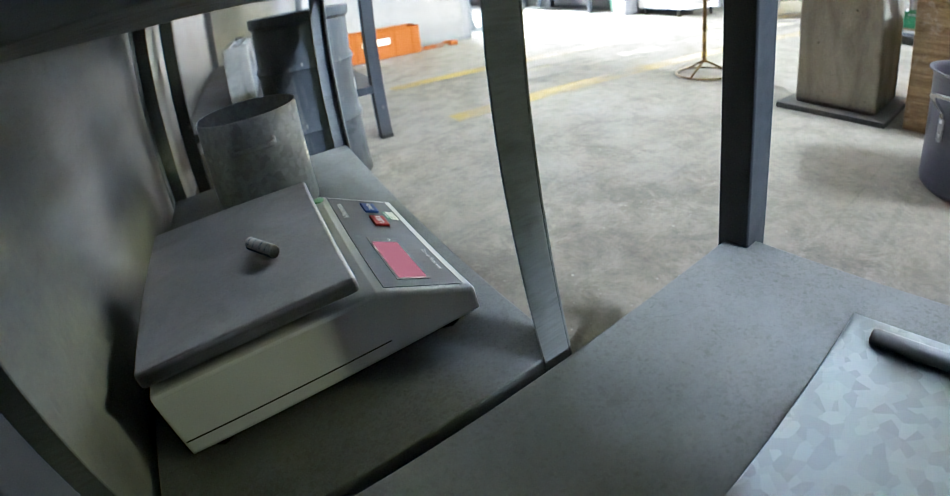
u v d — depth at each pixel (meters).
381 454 0.269
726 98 0.460
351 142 0.967
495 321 0.445
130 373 0.199
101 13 0.095
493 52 0.303
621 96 1.745
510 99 0.323
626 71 2.166
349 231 0.440
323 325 0.301
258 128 0.517
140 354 0.165
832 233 0.851
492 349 0.406
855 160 1.186
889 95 1.617
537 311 0.382
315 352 0.294
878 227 0.867
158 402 0.161
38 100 0.143
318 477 0.228
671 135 1.348
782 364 0.338
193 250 0.303
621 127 1.408
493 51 0.302
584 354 0.342
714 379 0.324
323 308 0.312
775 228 0.870
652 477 0.242
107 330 0.188
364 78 1.311
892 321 0.380
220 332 0.222
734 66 0.444
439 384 0.353
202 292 0.254
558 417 0.281
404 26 2.924
